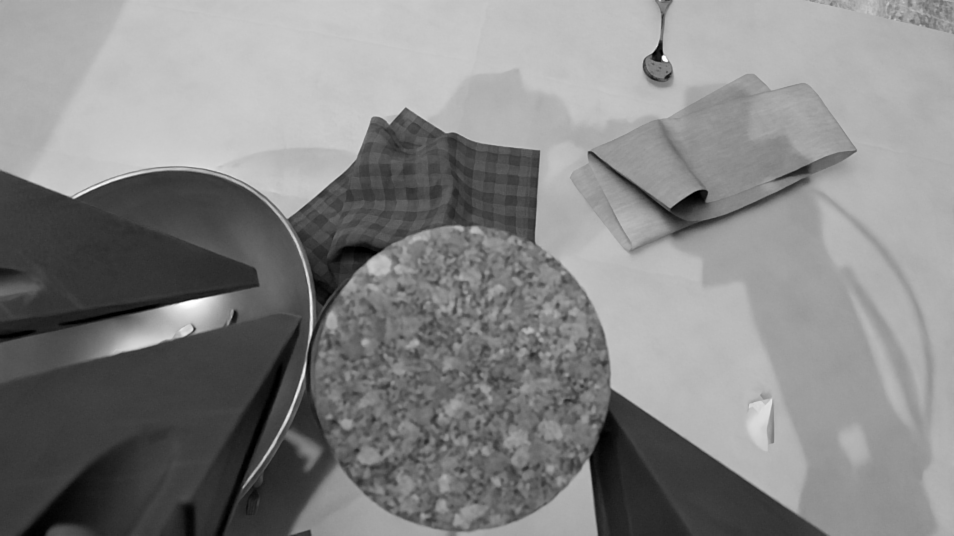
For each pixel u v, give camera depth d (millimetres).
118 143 468
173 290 110
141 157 465
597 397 89
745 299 450
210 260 116
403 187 436
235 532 372
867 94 532
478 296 88
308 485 384
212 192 367
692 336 436
